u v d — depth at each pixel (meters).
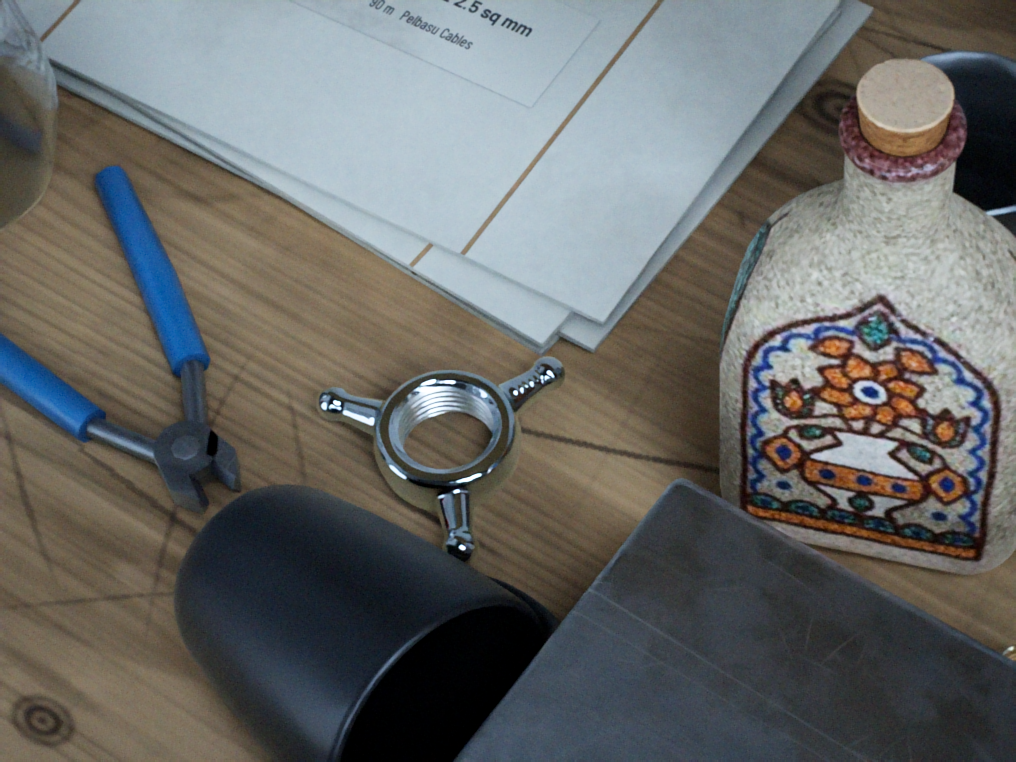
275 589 0.819
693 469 0.925
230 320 0.975
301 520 0.838
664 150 0.985
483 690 0.865
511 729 0.754
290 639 0.808
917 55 1.021
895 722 0.747
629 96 1.001
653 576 0.779
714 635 0.766
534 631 0.836
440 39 1.023
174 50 1.030
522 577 0.906
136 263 0.977
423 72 1.015
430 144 0.995
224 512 0.853
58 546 0.926
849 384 0.809
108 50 1.033
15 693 0.895
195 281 0.986
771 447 0.849
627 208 0.972
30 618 0.911
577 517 0.918
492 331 0.964
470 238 0.969
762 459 0.856
